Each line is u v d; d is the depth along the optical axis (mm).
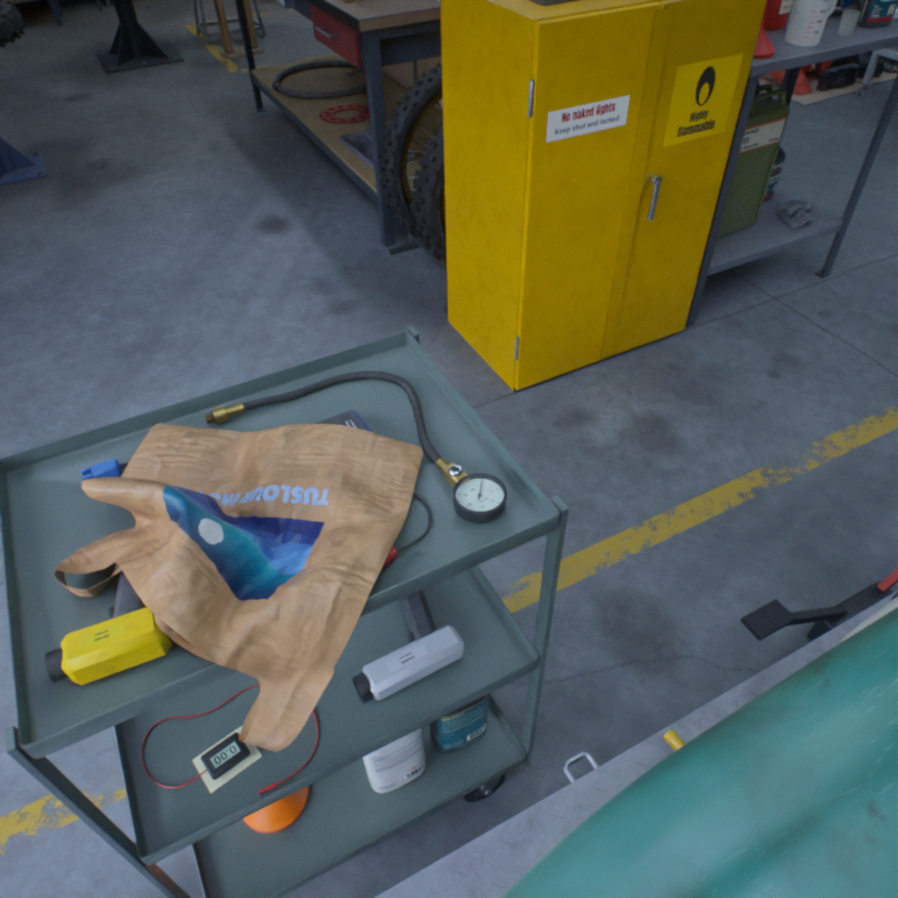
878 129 2368
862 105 4047
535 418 2175
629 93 1743
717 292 2662
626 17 1610
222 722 987
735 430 2120
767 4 2104
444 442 920
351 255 2912
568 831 1154
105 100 4347
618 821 311
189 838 862
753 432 2112
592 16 1570
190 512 717
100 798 1395
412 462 878
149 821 895
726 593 1710
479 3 1698
